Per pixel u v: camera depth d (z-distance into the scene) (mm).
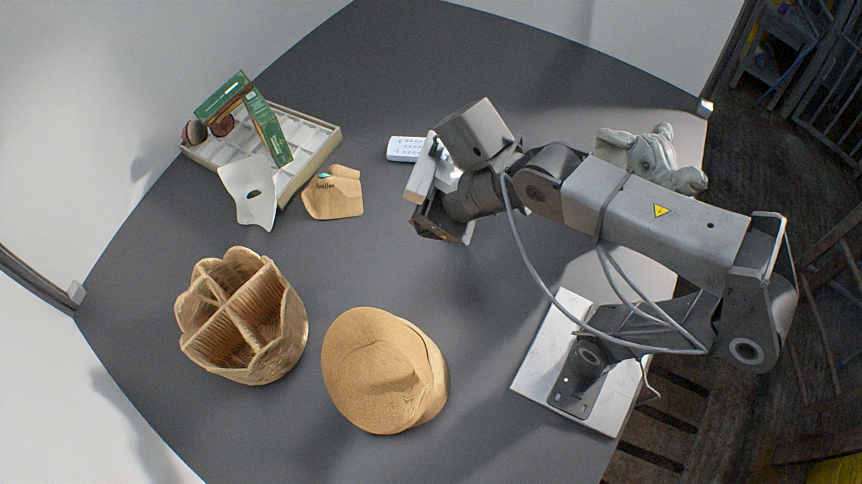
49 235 582
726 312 280
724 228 281
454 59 1005
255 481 556
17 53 335
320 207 777
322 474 570
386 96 939
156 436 564
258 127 726
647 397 1459
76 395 424
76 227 654
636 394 623
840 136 2258
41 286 562
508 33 1067
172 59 723
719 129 2151
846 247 913
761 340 262
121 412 525
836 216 1867
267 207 761
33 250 545
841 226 921
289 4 956
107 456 364
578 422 602
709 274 284
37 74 409
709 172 1983
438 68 987
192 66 788
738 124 2187
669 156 580
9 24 277
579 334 514
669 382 1481
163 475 454
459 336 678
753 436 1330
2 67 312
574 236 762
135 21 575
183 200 814
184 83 792
